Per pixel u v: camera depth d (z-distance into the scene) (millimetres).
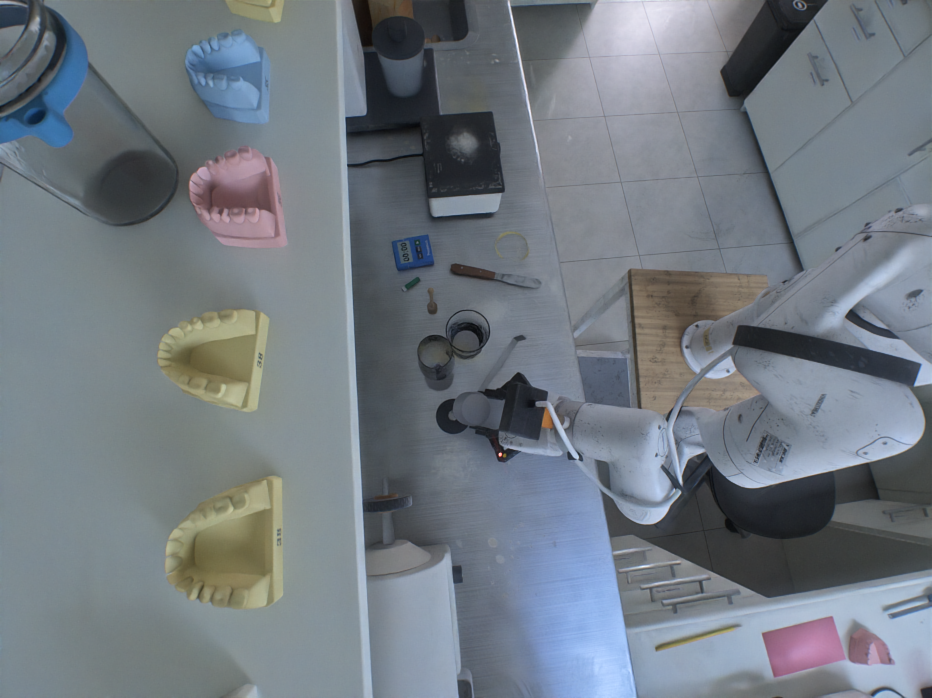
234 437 263
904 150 1383
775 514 1154
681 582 929
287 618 238
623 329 1789
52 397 266
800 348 318
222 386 239
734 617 752
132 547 245
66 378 269
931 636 751
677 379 832
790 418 348
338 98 335
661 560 1194
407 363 808
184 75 337
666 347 849
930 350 321
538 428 527
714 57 2214
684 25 2268
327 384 274
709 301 879
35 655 228
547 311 844
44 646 229
